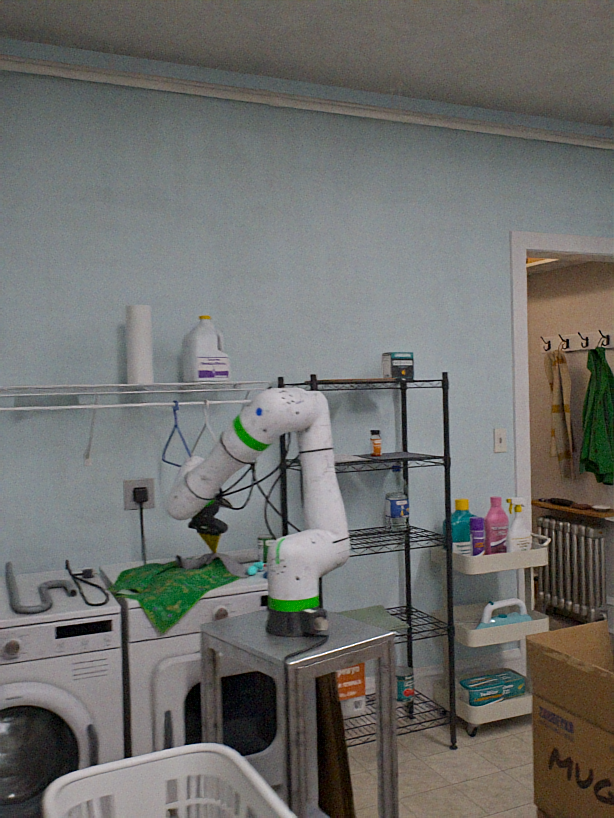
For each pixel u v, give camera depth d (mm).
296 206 3243
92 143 2910
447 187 3541
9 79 2792
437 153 3518
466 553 3358
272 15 2669
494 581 3667
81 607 2271
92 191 2911
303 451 2238
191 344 2837
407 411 3467
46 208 2846
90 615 2249
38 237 2836
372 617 3215
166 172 3023
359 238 3363
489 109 3629
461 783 2862
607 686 1845
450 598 3117
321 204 3289
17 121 2804
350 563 3360
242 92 3008
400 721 3408
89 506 2918
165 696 2306
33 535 2839
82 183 2897
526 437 3712
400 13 2680
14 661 2166
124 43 2852
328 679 2492
